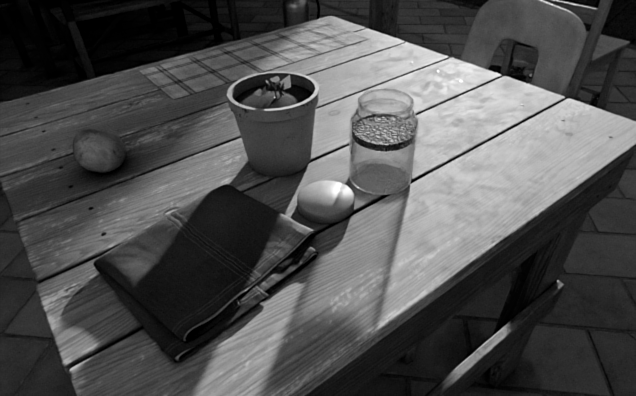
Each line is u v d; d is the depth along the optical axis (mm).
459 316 1431
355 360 506
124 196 667
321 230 600
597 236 1691
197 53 1125
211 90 951
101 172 700
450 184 665
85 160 676
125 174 713
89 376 440
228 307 490
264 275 527
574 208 749
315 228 599
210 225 592
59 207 651
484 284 656
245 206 614
